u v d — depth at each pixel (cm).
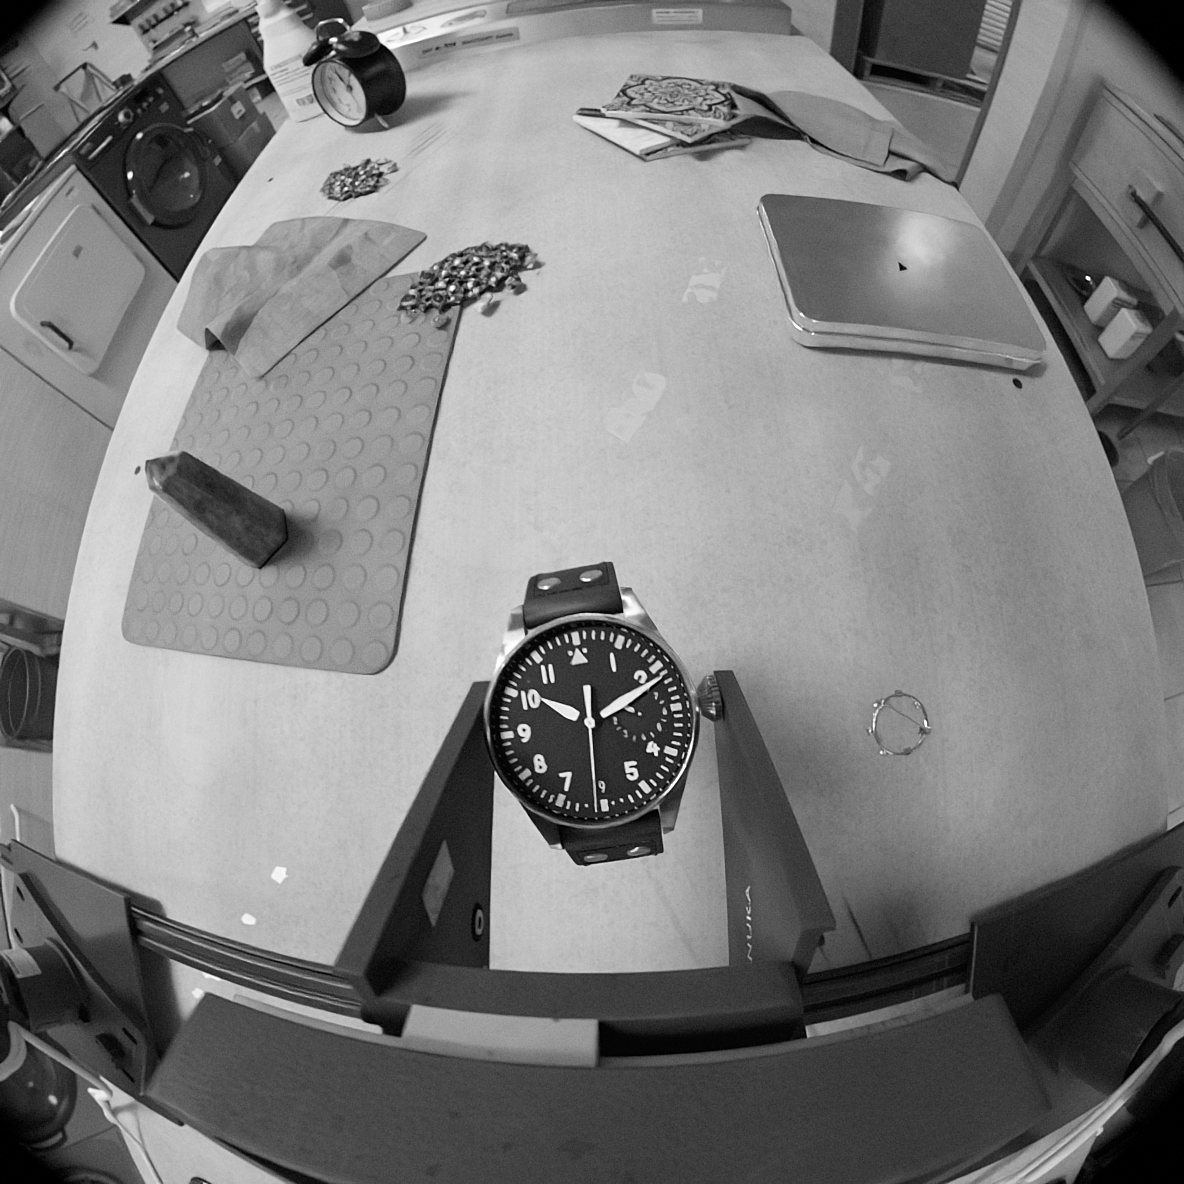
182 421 34.1
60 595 117.3
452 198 37.6
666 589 25.7
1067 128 67.0
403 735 25.3
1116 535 22.6
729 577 25.4
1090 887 15.5
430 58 50.9
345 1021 20.9
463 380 31.0
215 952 20.7
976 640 22.7
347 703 26.1
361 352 32.7
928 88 174.1
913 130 159.8
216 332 31.3
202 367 35.7
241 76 257.5
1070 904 15.5
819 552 25.2
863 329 26.2
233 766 25.9
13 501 98.2
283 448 31.2
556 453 28.6
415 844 7.3
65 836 25.8
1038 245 103.3
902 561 24.4
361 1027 20.8
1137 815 17.7
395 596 27.1
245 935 22.8
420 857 7.2
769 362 28.7
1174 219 46.7
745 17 44.4
